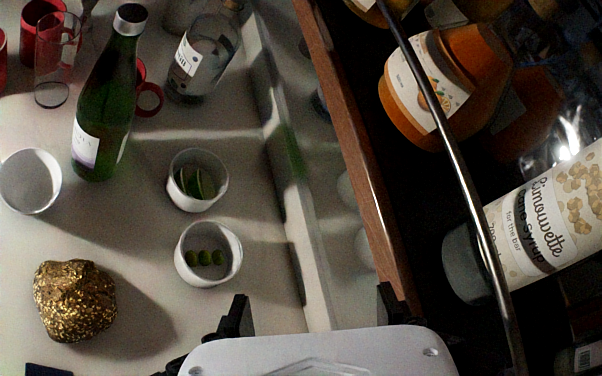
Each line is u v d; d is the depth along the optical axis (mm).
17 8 577
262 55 753
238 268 553
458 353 158
